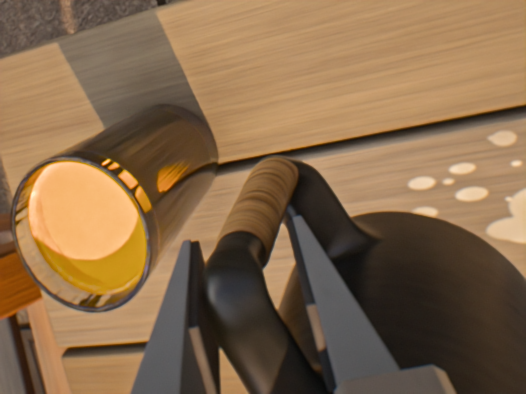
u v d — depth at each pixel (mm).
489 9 314
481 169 322
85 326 426
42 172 300
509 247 321
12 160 436
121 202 287
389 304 155
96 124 407
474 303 158
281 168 179
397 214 199
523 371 141
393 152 338
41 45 419
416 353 138
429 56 326
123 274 290
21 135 431
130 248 287
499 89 315
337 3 342
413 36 329
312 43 349
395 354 138
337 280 124
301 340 155
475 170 323
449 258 175
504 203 320
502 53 313
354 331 109
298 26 351
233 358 129
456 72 322
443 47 324
